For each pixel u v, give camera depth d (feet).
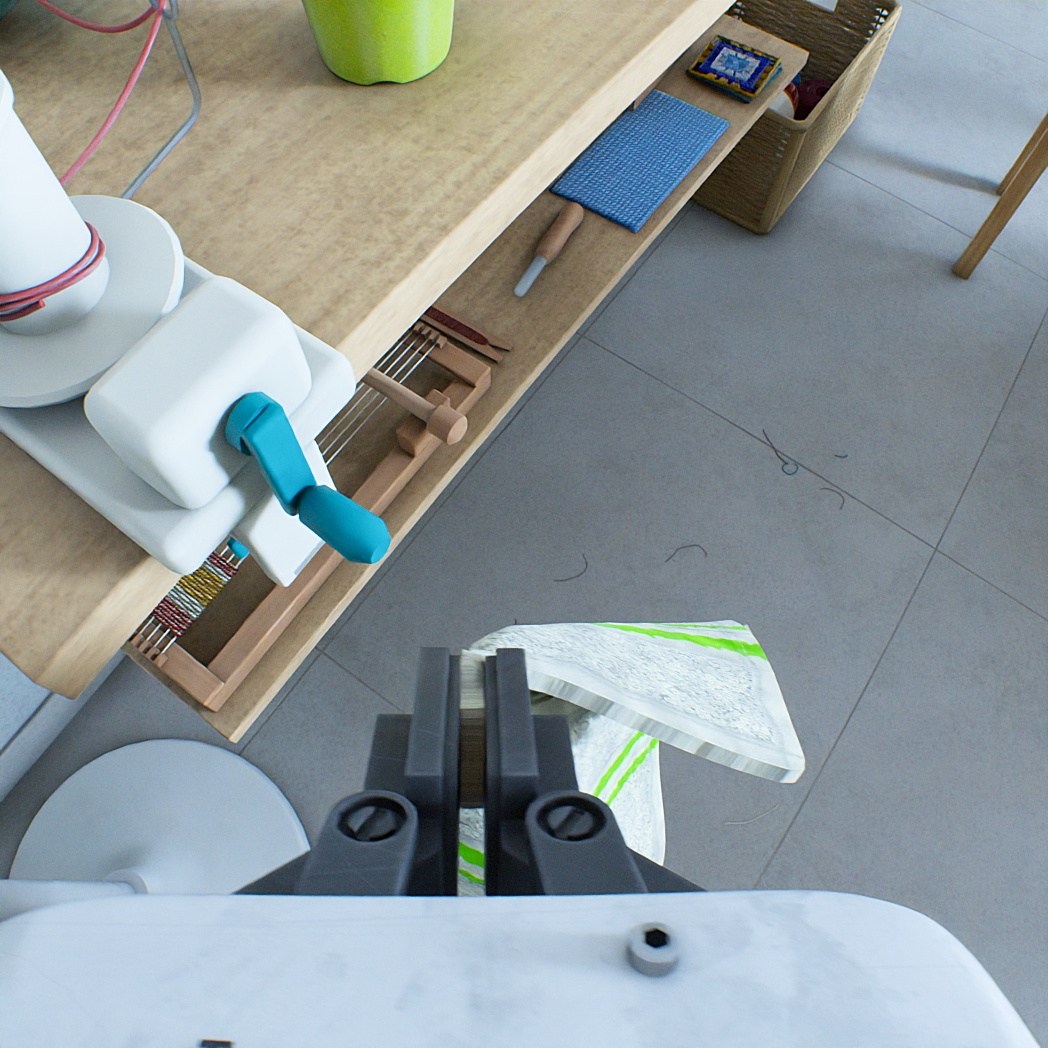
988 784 3.261
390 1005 0.209
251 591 2.168
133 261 0.866
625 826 0.897
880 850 3.156
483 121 1.146
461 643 3.474
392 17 1.055
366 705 3.361
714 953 0.230
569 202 2.732
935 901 3.076
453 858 0.392
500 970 0.222
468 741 0.460
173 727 3.302
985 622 3.546
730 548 3.666
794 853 3.152
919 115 4.873
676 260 4.317
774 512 3.741
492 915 0.242
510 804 0.377
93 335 0.826
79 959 0.218
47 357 0.815
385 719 0.456
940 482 3.822
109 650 0.904
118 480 0.827
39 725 3.123
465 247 1.107
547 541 3.664
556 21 1.246
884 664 3.464
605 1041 0.201
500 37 1.227
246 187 1.089
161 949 0.223
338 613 2.186
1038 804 3.227
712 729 0.578
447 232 1.059
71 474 0.831
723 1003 0.213
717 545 3.671
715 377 4.024
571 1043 0.200
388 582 3.574
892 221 4.489
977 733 3.347
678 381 4.010
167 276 0.861
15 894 2.009
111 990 0.209
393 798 0.365
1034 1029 2.888
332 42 1.108
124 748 3.190
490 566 3.612
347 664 3.427
